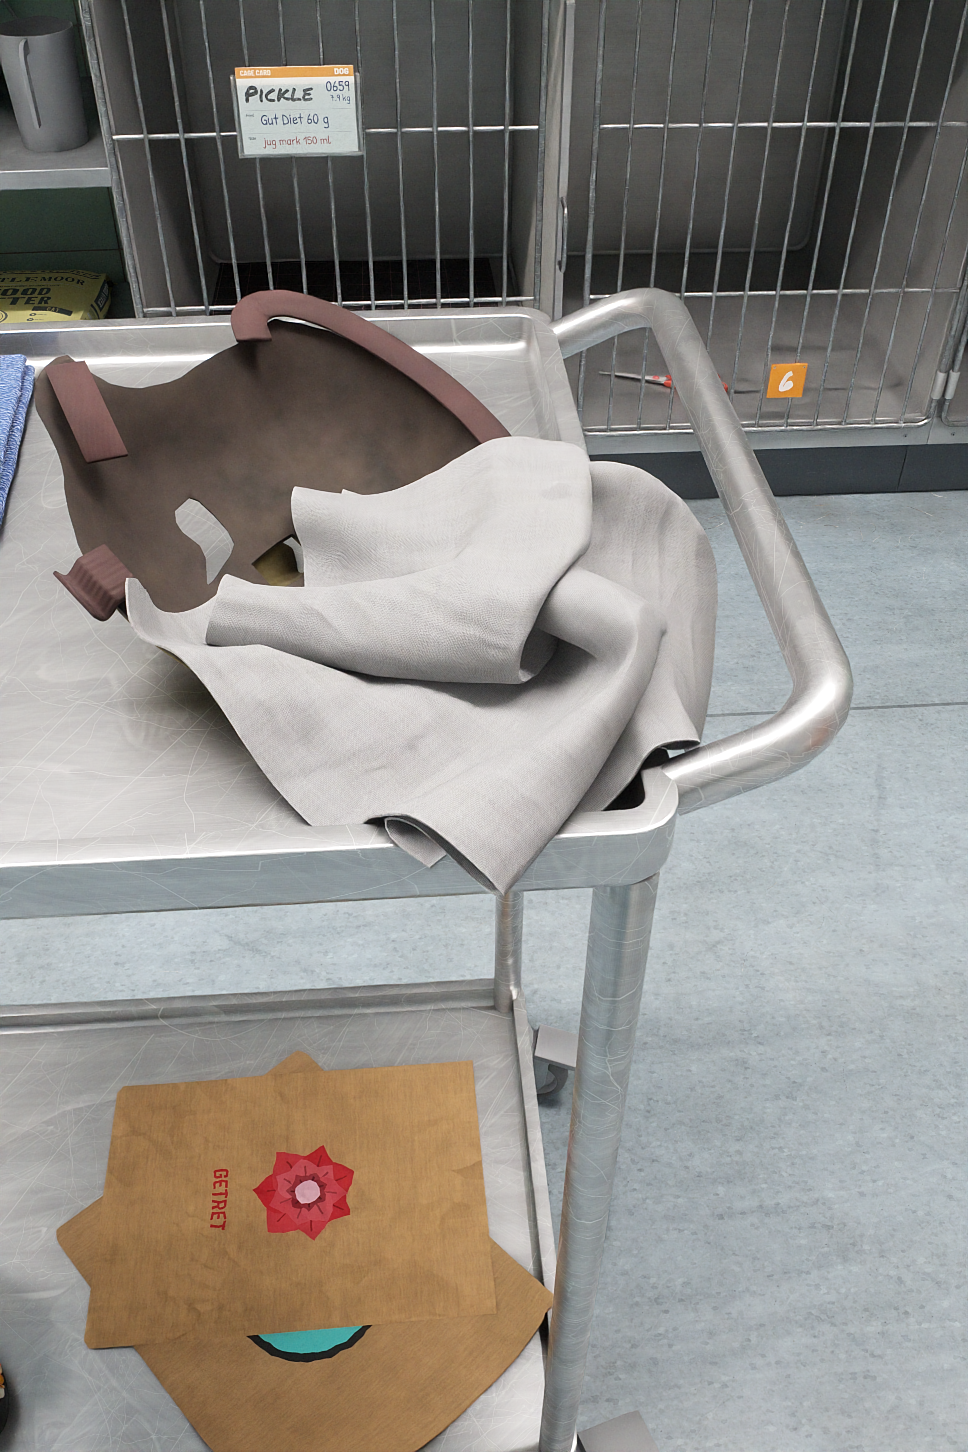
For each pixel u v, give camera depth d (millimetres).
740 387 2066
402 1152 1081
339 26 2166
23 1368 946
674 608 552
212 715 505
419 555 532
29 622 550
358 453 592
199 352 739
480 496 531
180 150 2138
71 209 2363
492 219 2416
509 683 493
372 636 484
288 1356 954
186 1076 1137
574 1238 650
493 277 2390
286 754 465
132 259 1706
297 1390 935
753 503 536
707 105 2303
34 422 682
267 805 468
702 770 449
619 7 2180
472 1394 933
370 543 540
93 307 2213
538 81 1894
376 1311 978
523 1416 925
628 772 457
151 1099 1117
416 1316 976
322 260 2442
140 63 1810
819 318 2267
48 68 1810
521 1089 1120
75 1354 954
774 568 502
